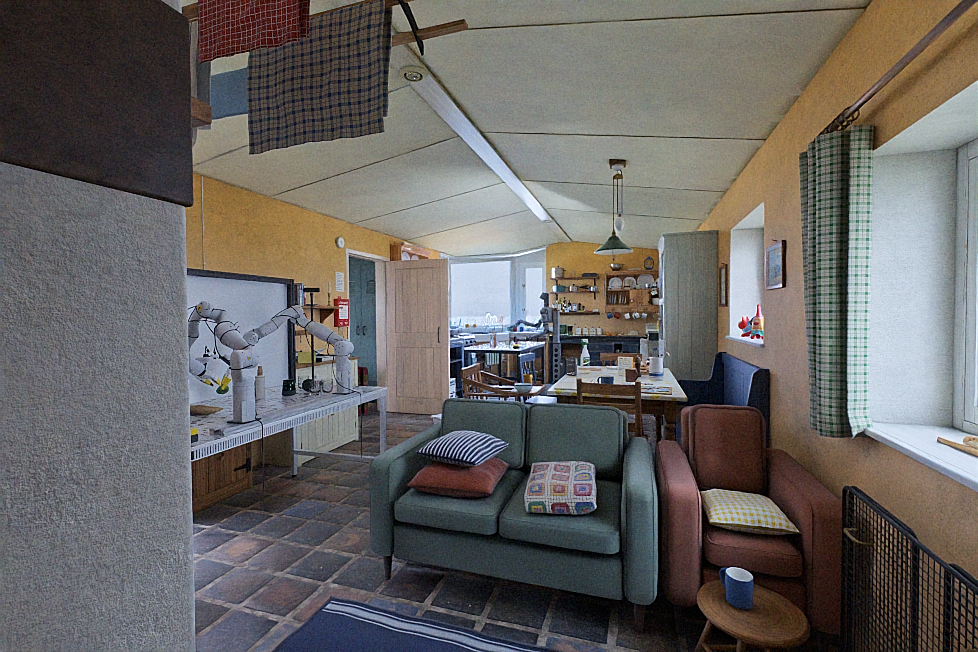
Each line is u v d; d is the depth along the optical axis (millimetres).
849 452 1655
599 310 7978
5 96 286
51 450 311
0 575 286
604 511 1865
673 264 4336
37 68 301
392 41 1290
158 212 381
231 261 3543
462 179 4218
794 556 1559
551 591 2028
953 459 1159
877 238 1544
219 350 2886
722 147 2904
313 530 2619
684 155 3139
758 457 1998
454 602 1952
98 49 335
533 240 7617
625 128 2825
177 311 397
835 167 1534
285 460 3741
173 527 394
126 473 358
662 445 2243
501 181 4443
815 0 1534
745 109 2361
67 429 320
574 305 8016
